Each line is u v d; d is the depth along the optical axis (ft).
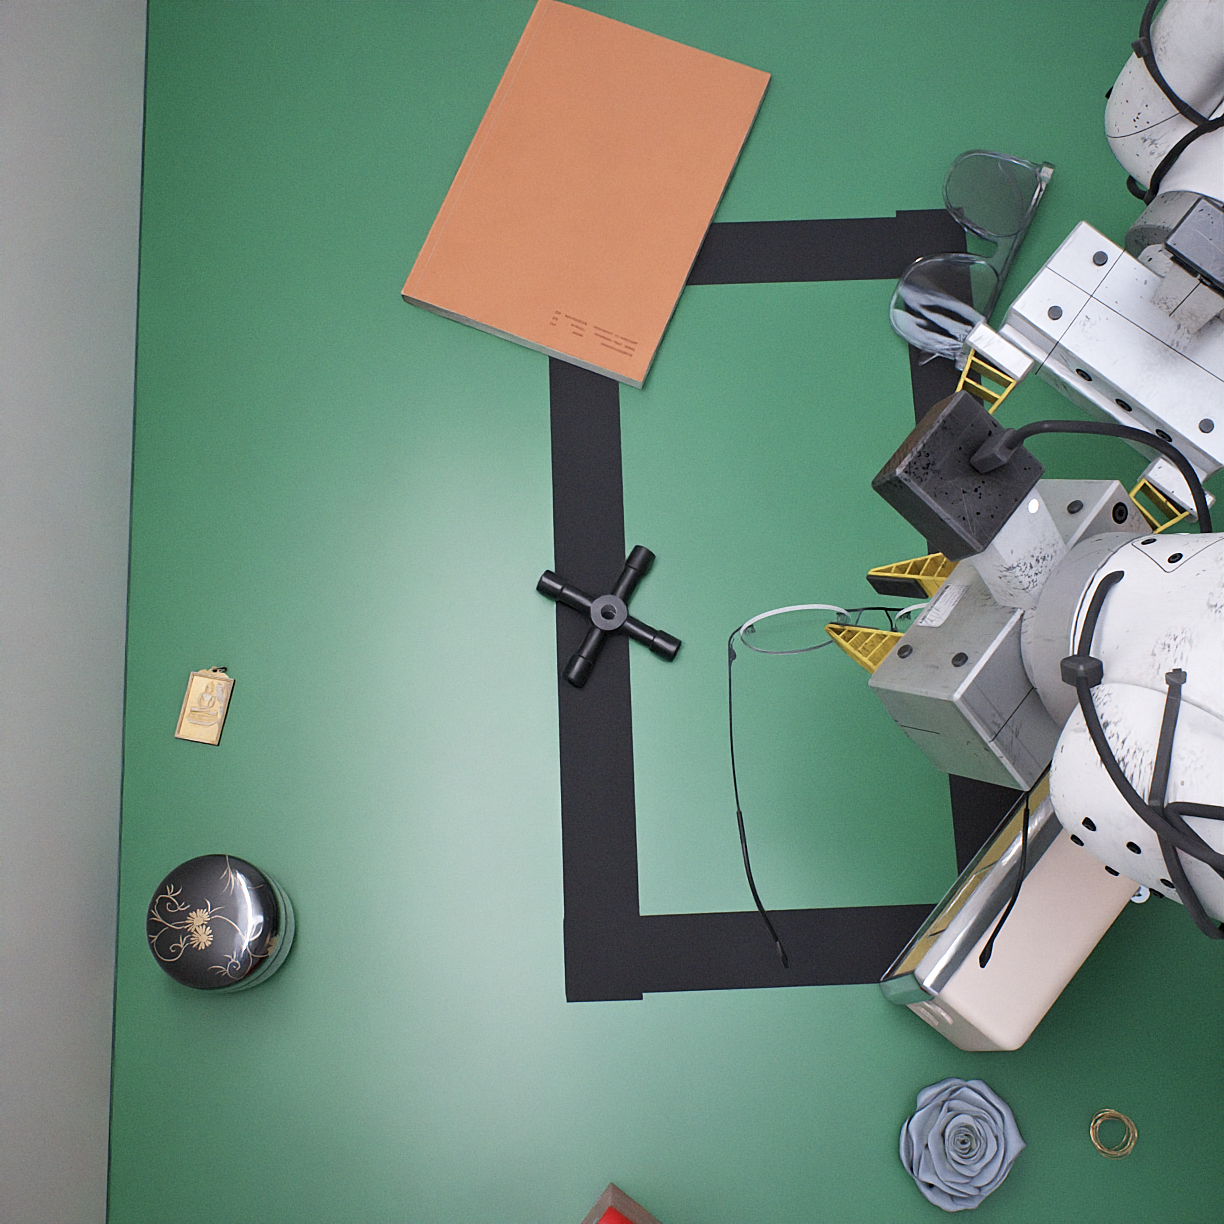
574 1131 2.797
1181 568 1.800
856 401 3.136
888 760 2.957
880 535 3.067
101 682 2.868
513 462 3.110
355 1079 2.822
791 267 3.209
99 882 2.809
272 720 2.986
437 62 3.335
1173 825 1.585
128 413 3.109
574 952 2.873
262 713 2.989
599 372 3.148
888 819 2.930
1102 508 2.055
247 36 3.354
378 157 3.280
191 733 2.972
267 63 3.338
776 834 2.924
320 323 3.188
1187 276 2.232
